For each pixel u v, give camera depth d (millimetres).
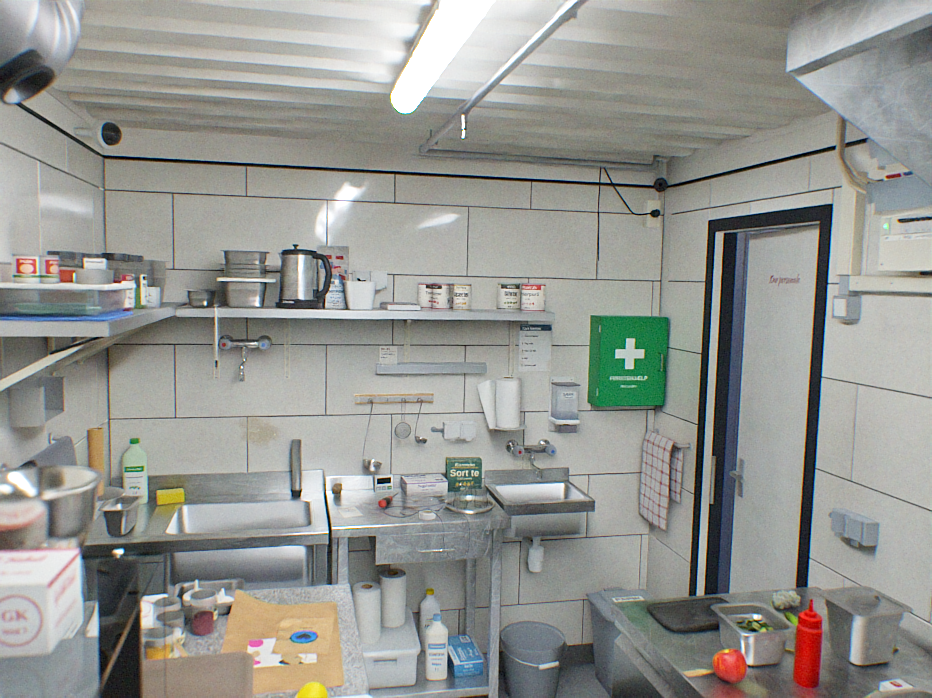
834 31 1413
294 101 2393
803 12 1499
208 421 3059
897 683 1775
